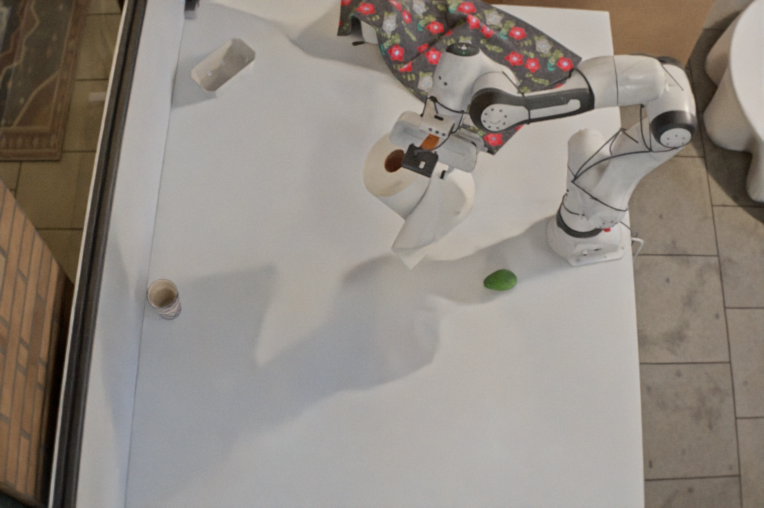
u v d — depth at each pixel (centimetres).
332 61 295.3
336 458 249.4
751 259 352.2
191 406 254.2
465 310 265.2
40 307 195.1
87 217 209.5
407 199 231.5
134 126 246.7
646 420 328.8
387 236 273.3
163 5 271.1
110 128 218.8
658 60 214.7
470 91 213.9
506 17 302.0
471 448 250.7
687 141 212.1
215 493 245.5
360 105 289.4
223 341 261.2
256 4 303.5
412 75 291.9
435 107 214.5
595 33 300.8
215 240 272.4
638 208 359.7
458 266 270.1
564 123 287.9
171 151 283.1
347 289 267.2
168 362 258.7
